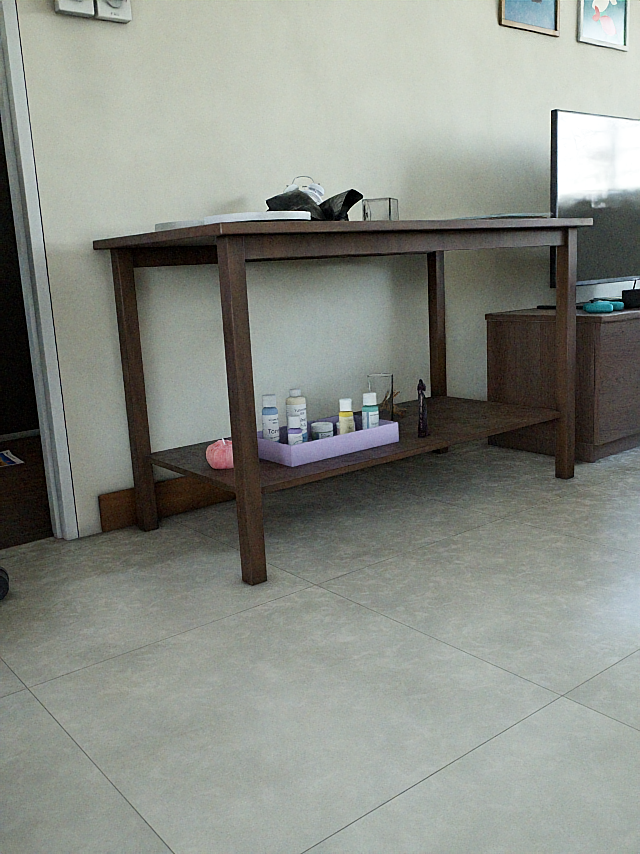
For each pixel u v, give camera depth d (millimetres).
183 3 2045
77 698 1266
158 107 2038
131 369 1984
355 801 988
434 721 1150
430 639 1399
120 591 1686
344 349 2518
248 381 1606
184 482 2207
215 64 2121
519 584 1612
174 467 1914
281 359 2373
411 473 2495
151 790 1030
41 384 1975
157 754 1107
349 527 2016
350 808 976
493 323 2715
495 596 1561
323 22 2317
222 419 2272
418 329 2709
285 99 2269
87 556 1909
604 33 3130
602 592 1553
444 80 2641
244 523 1657
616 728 1110
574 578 1626
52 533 2096
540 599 1536
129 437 2042
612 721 1127
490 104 2790
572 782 1002
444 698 1209
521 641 1374
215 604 1594
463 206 2770
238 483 1650
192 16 2064
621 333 2473
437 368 2666
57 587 1727
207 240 1756
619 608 1480
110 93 1957
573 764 1037
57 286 1935
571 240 2205
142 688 1286
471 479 2392
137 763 1089
